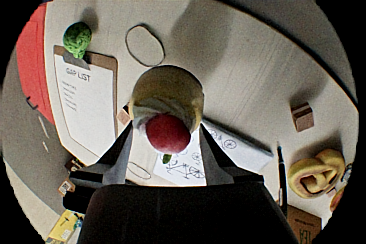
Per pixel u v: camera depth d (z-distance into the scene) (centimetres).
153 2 17.3
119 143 13.2
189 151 27.5
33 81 44.6
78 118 37.2
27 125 74.3
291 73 16.2
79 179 8.7
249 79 19.0
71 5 20.3
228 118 23.2
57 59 28.7
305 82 15.9
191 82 15.2
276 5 7.1
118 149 12.6
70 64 27.9
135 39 21.2
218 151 13.6
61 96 35.5
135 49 22.1
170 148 14.1
